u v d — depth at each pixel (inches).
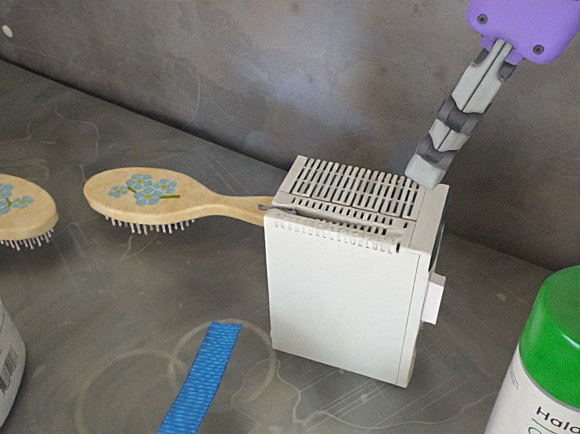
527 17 9.69
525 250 23.09
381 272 15.72
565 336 11.95
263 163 27.28
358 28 21.16
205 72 26.57
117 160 27.47
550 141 19.93
